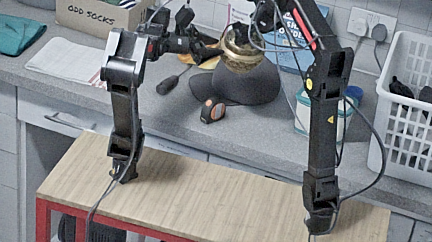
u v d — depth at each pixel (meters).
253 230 1.961
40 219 2.020
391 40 2.622
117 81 1.799
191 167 2.139
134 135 1.881
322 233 1.944
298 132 2.355
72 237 2.952
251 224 1.978
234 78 2.420
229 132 2.317
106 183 2.039
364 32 2.613
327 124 1.882
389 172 2.225
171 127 2.326
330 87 1.849
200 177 2.108
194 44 2.113
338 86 1.858
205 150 2.371
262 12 2.041
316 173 1.916
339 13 2.648
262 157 2.266
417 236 2.256
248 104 2.447
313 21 1.866
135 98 1.894
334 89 1.858
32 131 2.659
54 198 1.973
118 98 1.861
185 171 2.122
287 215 2.024
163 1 2.855
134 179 2.067
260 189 2.098
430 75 2.442
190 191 2.055
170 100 2.419
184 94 2.457
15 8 2.783
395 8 2.574
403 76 2.469
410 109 2.095
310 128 1.912
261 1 1.977
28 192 2.765
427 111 2.243
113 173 2.047
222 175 2.127
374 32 2.601
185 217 1.969
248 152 2.274
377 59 2.650
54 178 2.030
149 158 2.149
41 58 2.488
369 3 2.596
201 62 2.136
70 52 2.570
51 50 2.541
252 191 2.087
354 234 1.996
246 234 1.945
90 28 2.681
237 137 2.301
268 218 2.005
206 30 2.826
